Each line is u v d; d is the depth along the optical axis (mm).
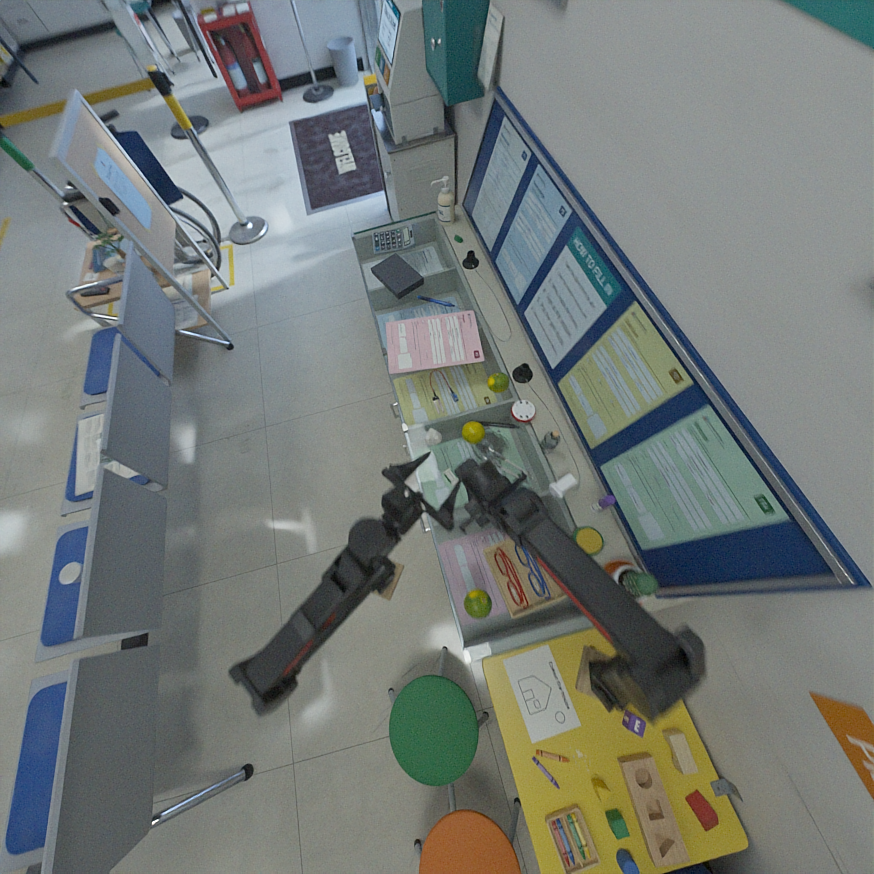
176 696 1542
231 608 1665
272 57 3429
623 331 755
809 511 507
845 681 532
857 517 457
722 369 588
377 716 1440
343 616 666
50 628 1271
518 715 1000
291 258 2611
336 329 2292
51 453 2125
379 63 1405
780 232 453
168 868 1317
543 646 1059
